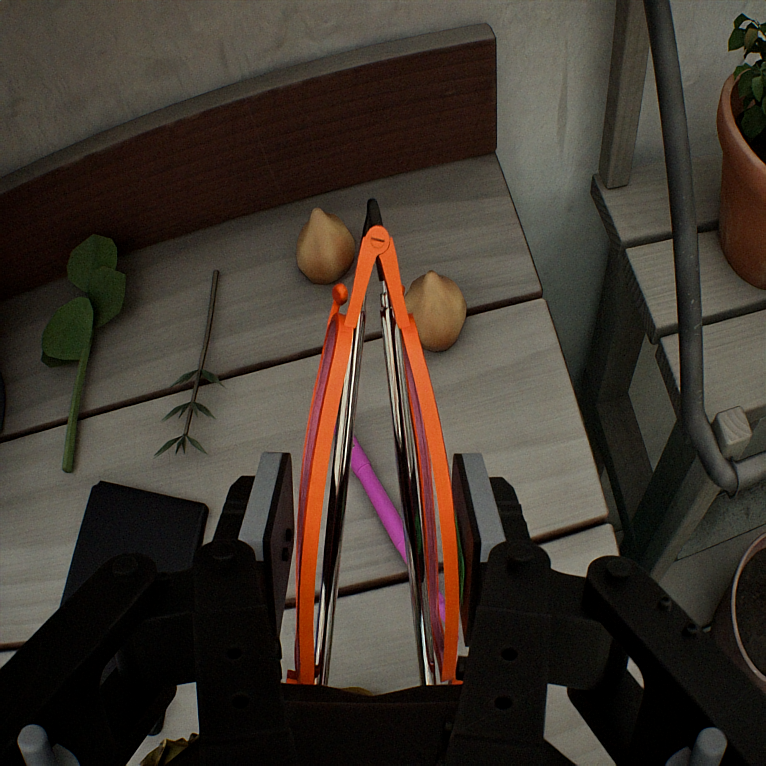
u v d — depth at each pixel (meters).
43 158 0.413
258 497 0.142
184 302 0.452
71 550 0.379
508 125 0.489
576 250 0.608
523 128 0.493
